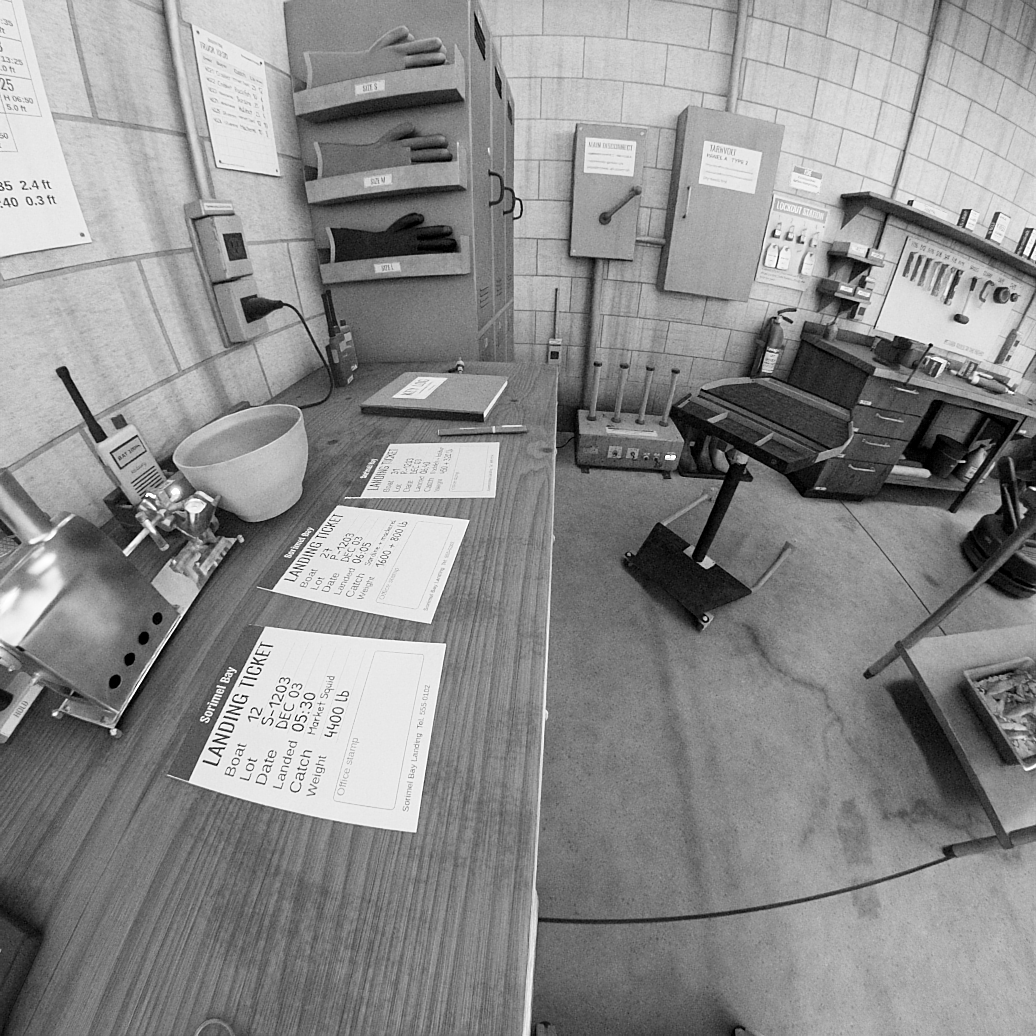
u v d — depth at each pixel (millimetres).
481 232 854
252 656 257
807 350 1841
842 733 892
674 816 771
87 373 332
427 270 762
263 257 627
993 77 757
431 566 351
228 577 323
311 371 873
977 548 1405
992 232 1149
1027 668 713
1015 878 436
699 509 1824
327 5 433
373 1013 99
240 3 340
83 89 206
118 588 209
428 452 526
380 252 744
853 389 1490
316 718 225
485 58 621
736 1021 392
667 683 1088
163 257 408
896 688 981
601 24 1043
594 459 2049
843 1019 345
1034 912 356
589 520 1740
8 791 125
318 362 898
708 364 2078
